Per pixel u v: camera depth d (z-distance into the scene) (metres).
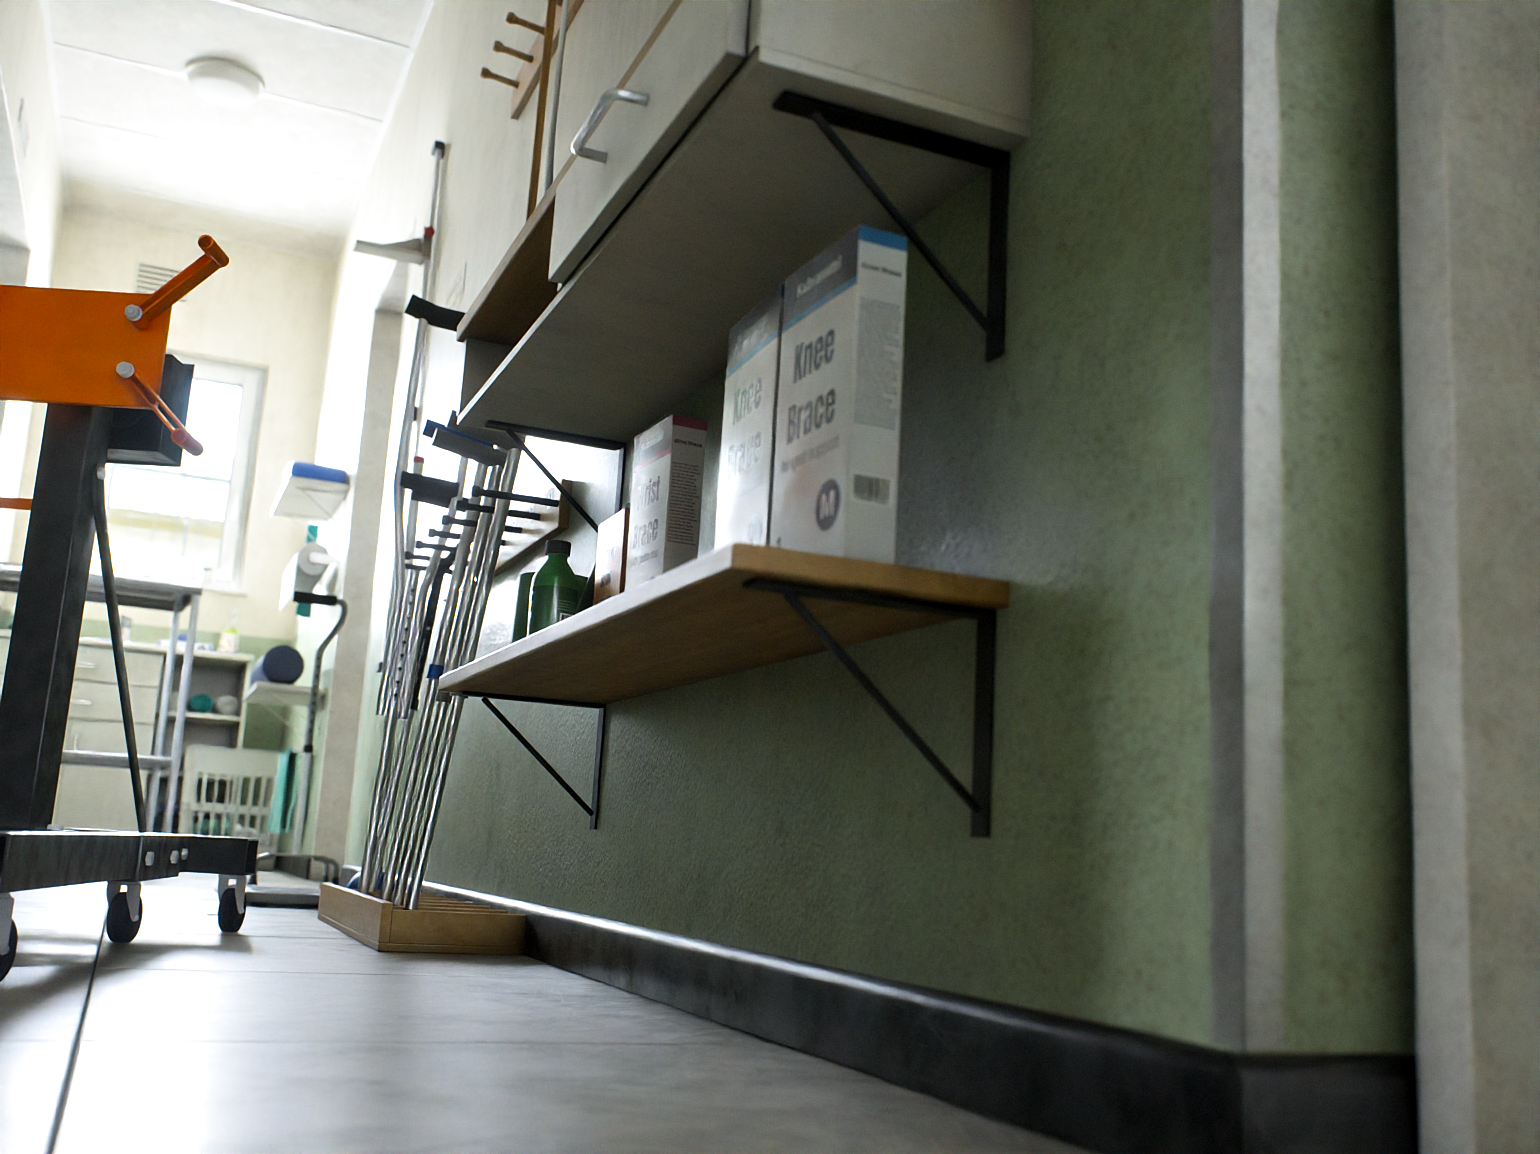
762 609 1.164
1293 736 0.856
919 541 1.233
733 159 1.213
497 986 1.717
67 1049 1.071
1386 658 0.893
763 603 1.136
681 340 1.651
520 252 1.739
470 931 2.171
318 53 5.189
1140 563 0.950
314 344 6.977
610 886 1.894
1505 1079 0.810
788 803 1.413
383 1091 0.971
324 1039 1.197
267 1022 1.280
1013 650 1.077
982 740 1.095
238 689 6.608
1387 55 0.972
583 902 1.995
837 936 1.282
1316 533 0.886
